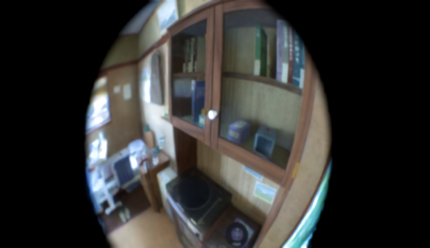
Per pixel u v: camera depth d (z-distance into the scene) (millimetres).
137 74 1966
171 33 528
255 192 717
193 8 382
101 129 1586
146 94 1772
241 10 264
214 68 413
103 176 1248
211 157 938
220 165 889
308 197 468
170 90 664
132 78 1903
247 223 765
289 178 311
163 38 1023
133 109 2136
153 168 1349
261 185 672
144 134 2169
